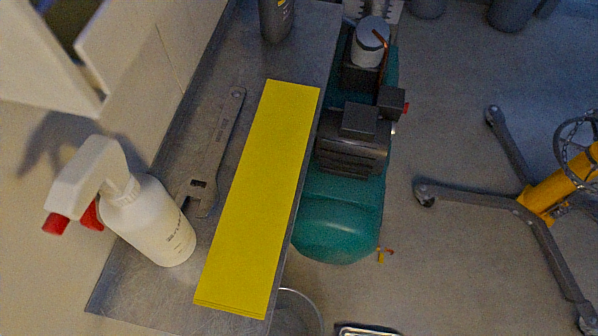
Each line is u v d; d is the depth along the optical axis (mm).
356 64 1309
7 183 311
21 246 340
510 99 2067
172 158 597
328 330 1486
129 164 496
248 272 508
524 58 2219
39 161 341
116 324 546
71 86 184
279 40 715
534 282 1592
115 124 447
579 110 2041
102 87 201
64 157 372
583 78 2153
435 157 1878
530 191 1641
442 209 1744
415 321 1509
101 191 356
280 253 527
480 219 1724
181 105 612
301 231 1247
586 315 1431
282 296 1379
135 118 488
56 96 195
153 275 509
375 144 1105
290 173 581
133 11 210
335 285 1570
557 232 1702
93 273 463
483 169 1851
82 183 292
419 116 1998
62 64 172
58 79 180
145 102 505
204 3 628
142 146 520
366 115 1084
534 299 1558
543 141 1938
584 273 1614
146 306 490
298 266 1605
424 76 2133
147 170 548
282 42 724
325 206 1222
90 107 199
